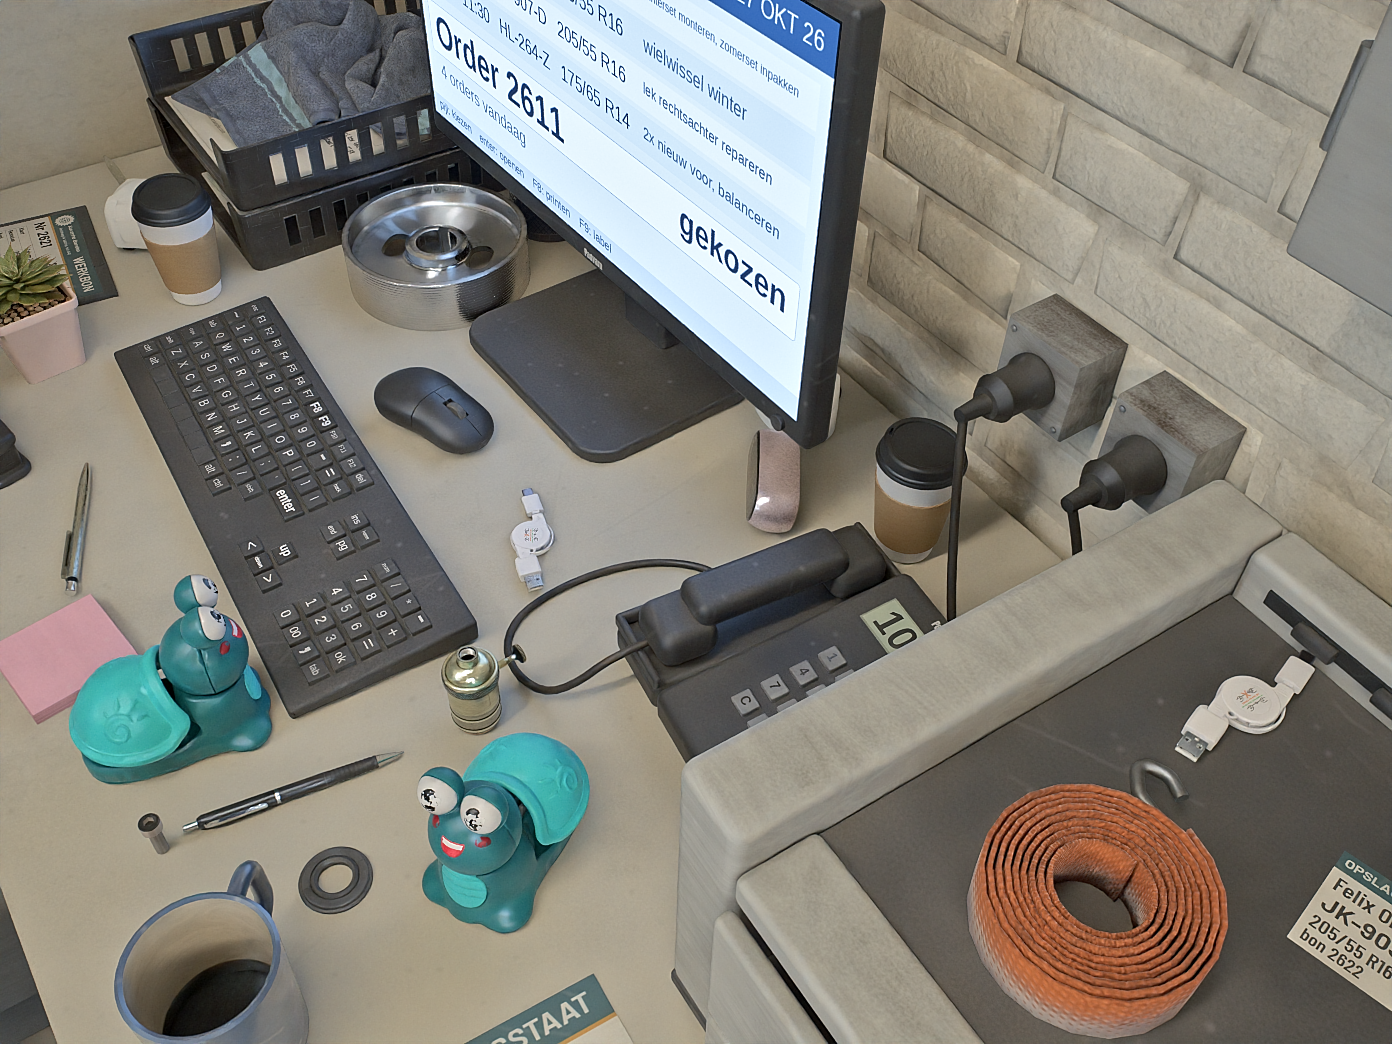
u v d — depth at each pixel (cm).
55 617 92.9
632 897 80.6
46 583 96.3
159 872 80.7
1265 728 65.6
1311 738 66.1
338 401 111.1
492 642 93.9
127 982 67.1
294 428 105.3
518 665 92.5
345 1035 74.2
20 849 81.5
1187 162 79.3
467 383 113.3
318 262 124.6
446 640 91.8
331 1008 75.2
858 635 88.9
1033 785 63.7
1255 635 70.7
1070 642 65.6
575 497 104.2
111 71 135.6
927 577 99.5
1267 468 83.6
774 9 75.0
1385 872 61.0
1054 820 58.6
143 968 69.0
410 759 86.9
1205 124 76.9
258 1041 67.5
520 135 108.0
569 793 79.7
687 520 102.8
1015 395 88.3
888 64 97.8
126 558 98.3
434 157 126.2
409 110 121.5
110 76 135.8
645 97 90.1
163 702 81.9
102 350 114.7
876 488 96.4
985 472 108.0
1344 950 58.2
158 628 93.8
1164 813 62.8
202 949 72.7
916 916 58.8
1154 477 83.8
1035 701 66.7
